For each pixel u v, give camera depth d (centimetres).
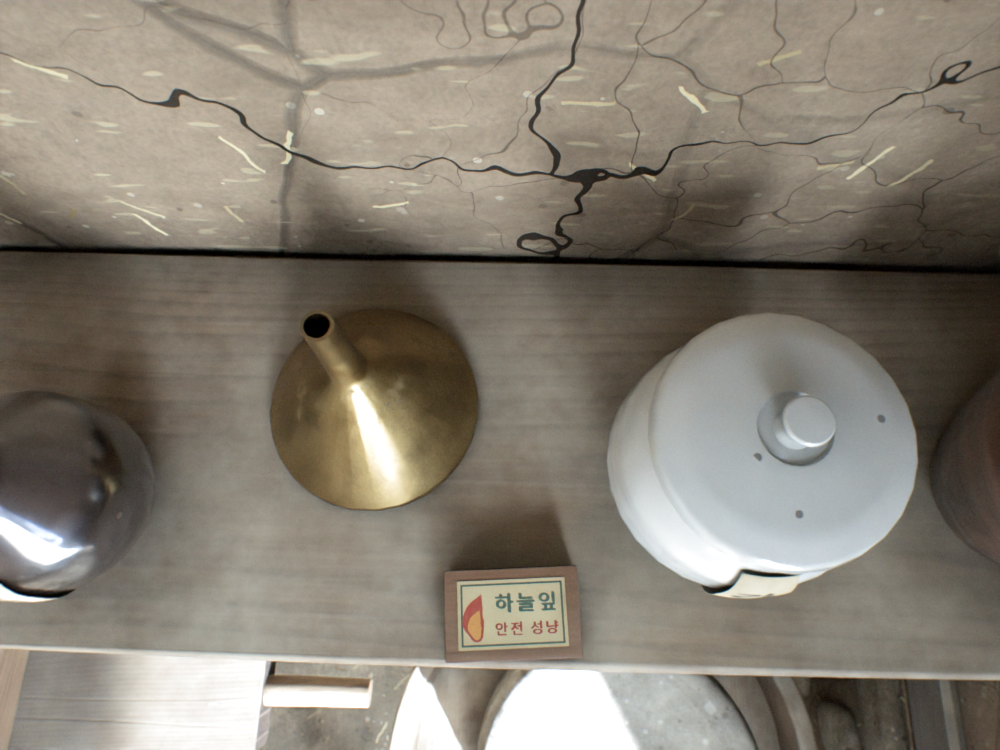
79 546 26.8
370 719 133.4
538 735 77.8
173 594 32.1
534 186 31.6
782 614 31.7
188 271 37.7
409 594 32.1
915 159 28.8
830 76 24.3
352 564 32.5
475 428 34.7
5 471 24.8
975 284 37.1
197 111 27.1
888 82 24.5
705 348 23.9
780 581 24.3
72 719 84.5
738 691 94.8
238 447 34.4
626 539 32.8
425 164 30.2
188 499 33.6
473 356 36.0
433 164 30.1
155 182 32.1
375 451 30.6
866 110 25.9
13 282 37.5
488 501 33.5
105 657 86.9
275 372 35.7
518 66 24.3
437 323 36.6
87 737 84.0
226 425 34.8
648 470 25.2
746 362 23.4
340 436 30.1
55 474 26.0
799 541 21.6
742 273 37.4
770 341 23.7
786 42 22.9
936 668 31.0
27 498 25.2
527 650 29.4
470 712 94.2
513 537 32.9
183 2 21.9
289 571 32.4
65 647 31.5
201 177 31.6
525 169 30.3
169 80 25.4
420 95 25.9
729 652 31.2
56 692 85.4
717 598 31.9
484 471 34.0
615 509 33.3
